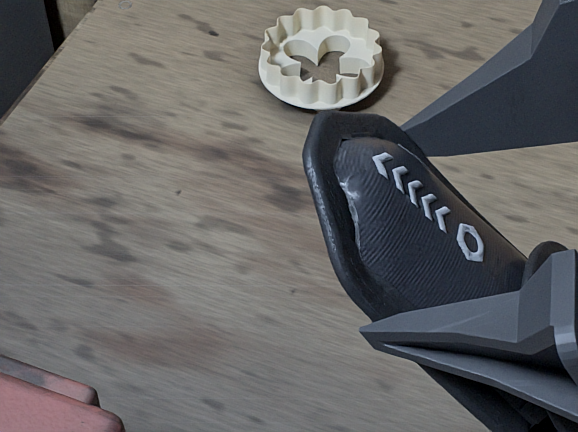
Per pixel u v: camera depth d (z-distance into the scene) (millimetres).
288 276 561
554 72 364
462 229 361
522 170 606
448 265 353
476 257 361
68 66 665
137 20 691
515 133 383
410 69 659
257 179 604
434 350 338
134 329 542
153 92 649
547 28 351
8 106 1074
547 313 279
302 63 664
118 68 663
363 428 505
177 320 545
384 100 643
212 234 580
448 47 672
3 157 617
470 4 697
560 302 277
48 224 585
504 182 601
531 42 364
